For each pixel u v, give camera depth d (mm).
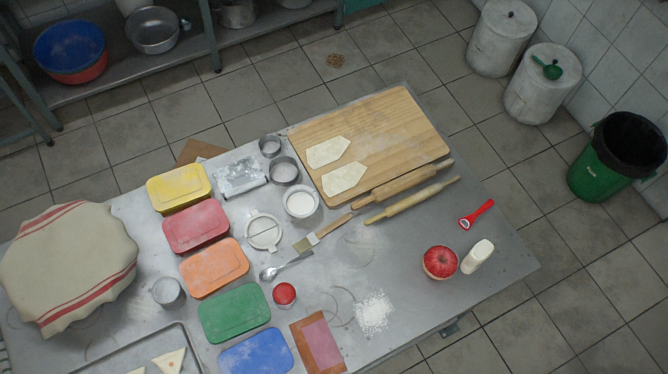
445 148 1607
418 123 1647
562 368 2161
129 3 2583
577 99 2702
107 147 2568
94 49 2556
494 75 2858
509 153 2654
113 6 2746
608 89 2491
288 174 1560
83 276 1288
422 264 1400
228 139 2620
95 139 2586
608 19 2329
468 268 1373
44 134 2476
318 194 1533
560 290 2322
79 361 1284
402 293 1403
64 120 2631
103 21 2693
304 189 1491
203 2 2368
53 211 1344
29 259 1298
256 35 2715
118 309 1349
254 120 2681
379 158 1580
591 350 2201
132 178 2493
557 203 2530
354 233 1480
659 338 2237
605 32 2372
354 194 1518
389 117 1653
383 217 1507
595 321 2261
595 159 2306
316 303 1381
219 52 2885
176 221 1398
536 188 2564
